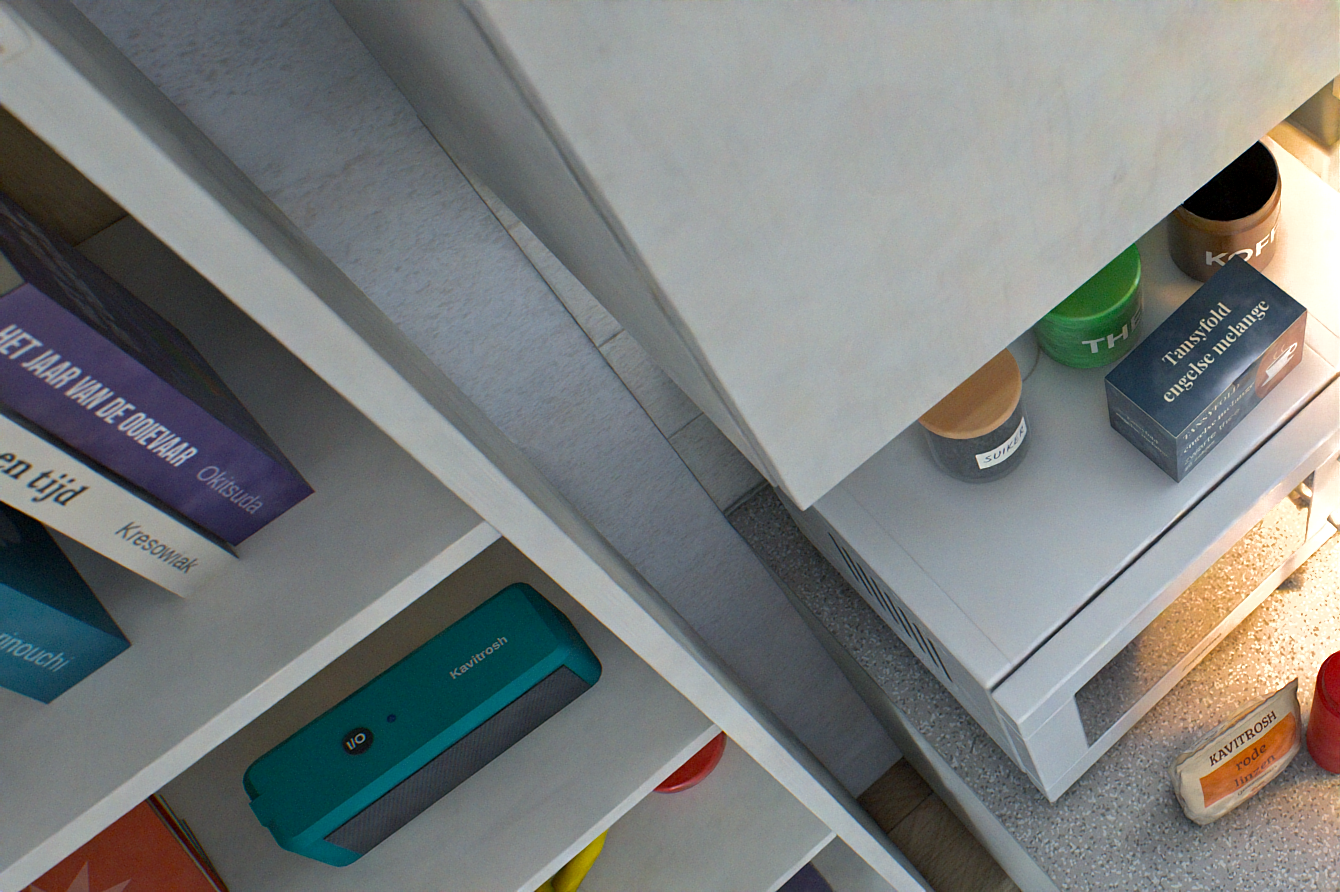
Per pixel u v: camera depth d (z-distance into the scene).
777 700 1.714
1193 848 1.214
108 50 0.629
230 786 0.981
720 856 1.294
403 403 0.584
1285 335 1.051
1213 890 1.200
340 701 0.944
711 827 1.305
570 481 1.170
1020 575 1.046
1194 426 1.023
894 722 1.587
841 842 1.636
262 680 0.655
